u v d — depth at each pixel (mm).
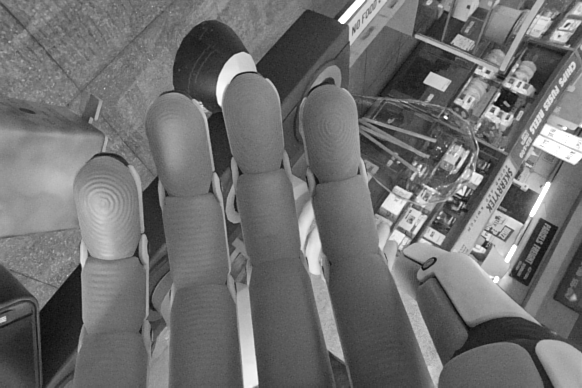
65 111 152
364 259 95
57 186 143
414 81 3499
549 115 3345
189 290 92
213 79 193
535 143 3460
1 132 116
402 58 3548
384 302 87
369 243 97
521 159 3212
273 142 92
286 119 249
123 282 79
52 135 130
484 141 3206
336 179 94
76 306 205
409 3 2248
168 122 78
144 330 85
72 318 202
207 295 91
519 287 9870
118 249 77
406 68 3635
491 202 3078
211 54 190
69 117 147
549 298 9664
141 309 83
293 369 81
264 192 96
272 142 92
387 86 3588
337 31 250
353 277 92
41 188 137
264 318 91
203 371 79
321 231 100
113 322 79
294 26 257
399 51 3374
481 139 3218
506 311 59
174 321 89
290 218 100
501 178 3113
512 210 3196
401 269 107
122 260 79
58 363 194
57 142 133
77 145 141
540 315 9550
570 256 9963
